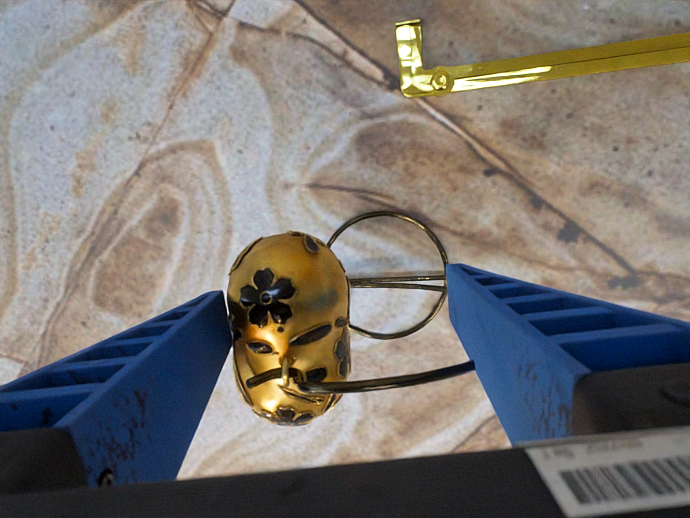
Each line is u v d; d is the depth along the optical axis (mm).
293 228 217
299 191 215
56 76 219
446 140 204
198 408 95
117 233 227
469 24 196
